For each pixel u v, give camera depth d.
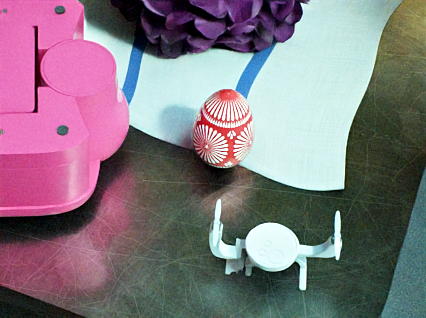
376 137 0.833
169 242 0.771
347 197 0.793
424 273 1.793
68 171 0.725
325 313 0.725
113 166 0.822
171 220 0.784
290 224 0.778
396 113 0.849
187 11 0.815
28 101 0.724
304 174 0.808
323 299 0.733
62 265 0.760
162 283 0.747
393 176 0.805
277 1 0.813
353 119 0.847
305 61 0.893
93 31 0.929
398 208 0.784
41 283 0.750
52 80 0.740
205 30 0.815
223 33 0.850
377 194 0.794
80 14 0.786
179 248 0.767
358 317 0.722
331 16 0.930
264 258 0.709
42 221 0.788
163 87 0.878
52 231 0.782
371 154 0.821
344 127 0.839
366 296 0.733
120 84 0.882
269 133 0.839
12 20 0.778
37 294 0.744
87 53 0.758
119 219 0.787
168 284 0.746
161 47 0.883
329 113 0.850
